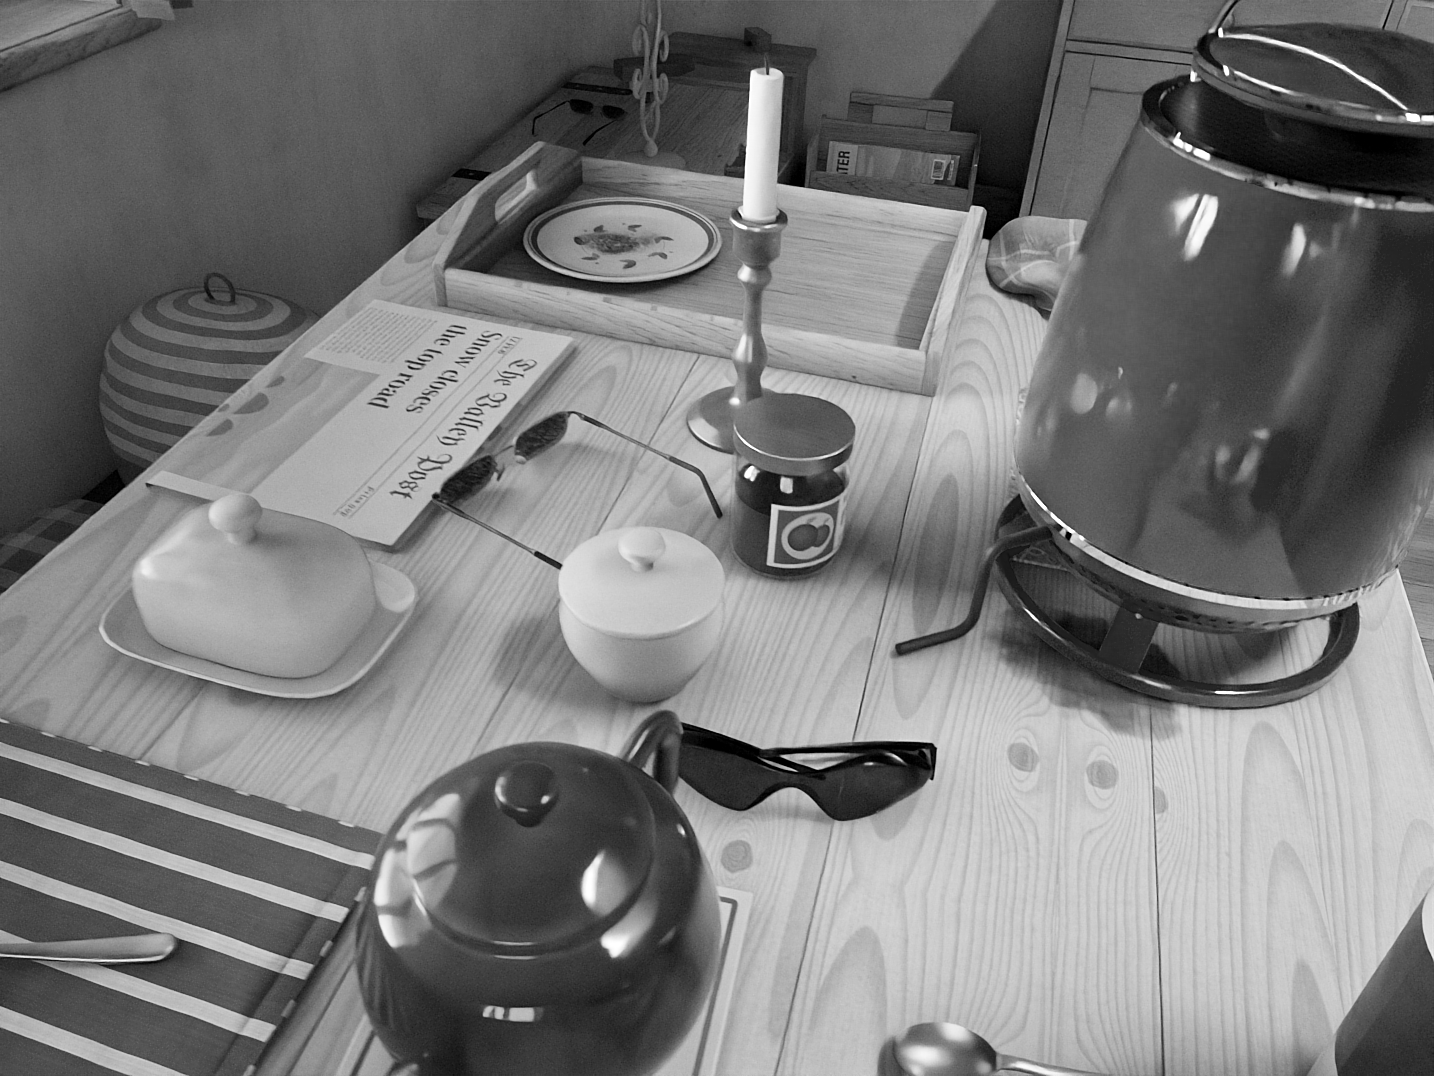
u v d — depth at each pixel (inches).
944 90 113.42
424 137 75.66
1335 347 20.51
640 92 75.48
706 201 46.59
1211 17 88.24
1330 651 26.62
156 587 24.66
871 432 34.17
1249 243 20.40
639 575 24.07
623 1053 15.71
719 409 33.61
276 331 46.34
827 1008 19.81
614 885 15.66
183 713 24.60
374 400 34.14
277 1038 19.05
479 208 40.07
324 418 33.28
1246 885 22.06
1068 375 24.30
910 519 30.88
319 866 21.59
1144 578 24.21
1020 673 26.41
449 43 76.43
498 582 28.30
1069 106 94.86
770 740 24.56
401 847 16.69
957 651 26.92
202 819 22.33
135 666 25.64
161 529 29.48
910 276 41.86
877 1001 19.94
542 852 15.70
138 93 50.25
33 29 45.05
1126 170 22.73
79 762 23.31
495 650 26.43
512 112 88.23
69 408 49.82
